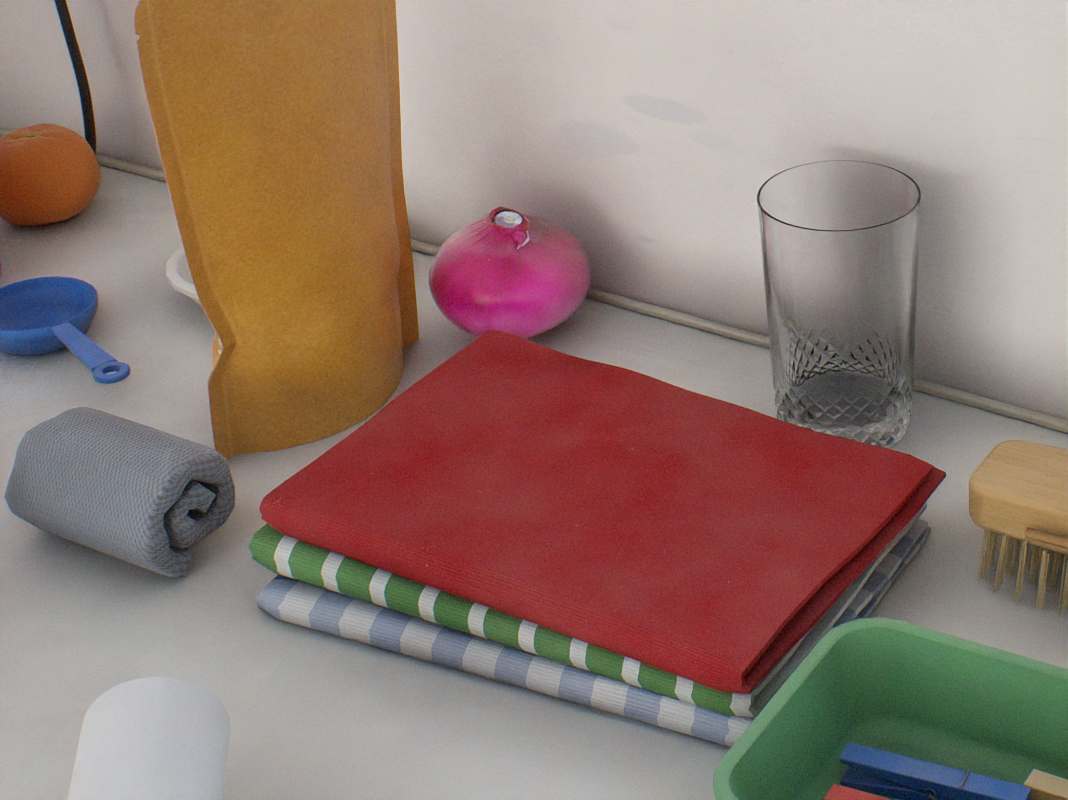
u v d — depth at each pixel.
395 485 1.041
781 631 0.961
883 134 1.158
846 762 0.919
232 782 0.947
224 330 1.134
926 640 0.940
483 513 1.020
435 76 1.305
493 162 1.306
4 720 0.988
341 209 1.159
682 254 1.257
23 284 1.290
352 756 0.957
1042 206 1.124
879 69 1.145
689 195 1.239
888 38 1.135
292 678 1.004
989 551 1.069
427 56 1.302
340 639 1.027
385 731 0.970
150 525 1.046
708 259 1.248
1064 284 1.133
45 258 1.361
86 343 1.225
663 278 1.270
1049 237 1.128
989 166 1.131
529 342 1.149
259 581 1.067
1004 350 1.167
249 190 1.118
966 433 1.159
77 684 1.007
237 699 0.993
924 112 1.140
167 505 1.051
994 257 1.149
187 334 1.275
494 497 1.030
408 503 1.029
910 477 1.043
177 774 0.864
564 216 1.292
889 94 1.147
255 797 0.938
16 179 1.369
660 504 1.022
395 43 1.198
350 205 1.164
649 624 0.951
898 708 0.952
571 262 1.235
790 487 1.035
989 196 1.138
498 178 1.308
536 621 0.973
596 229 1.283
